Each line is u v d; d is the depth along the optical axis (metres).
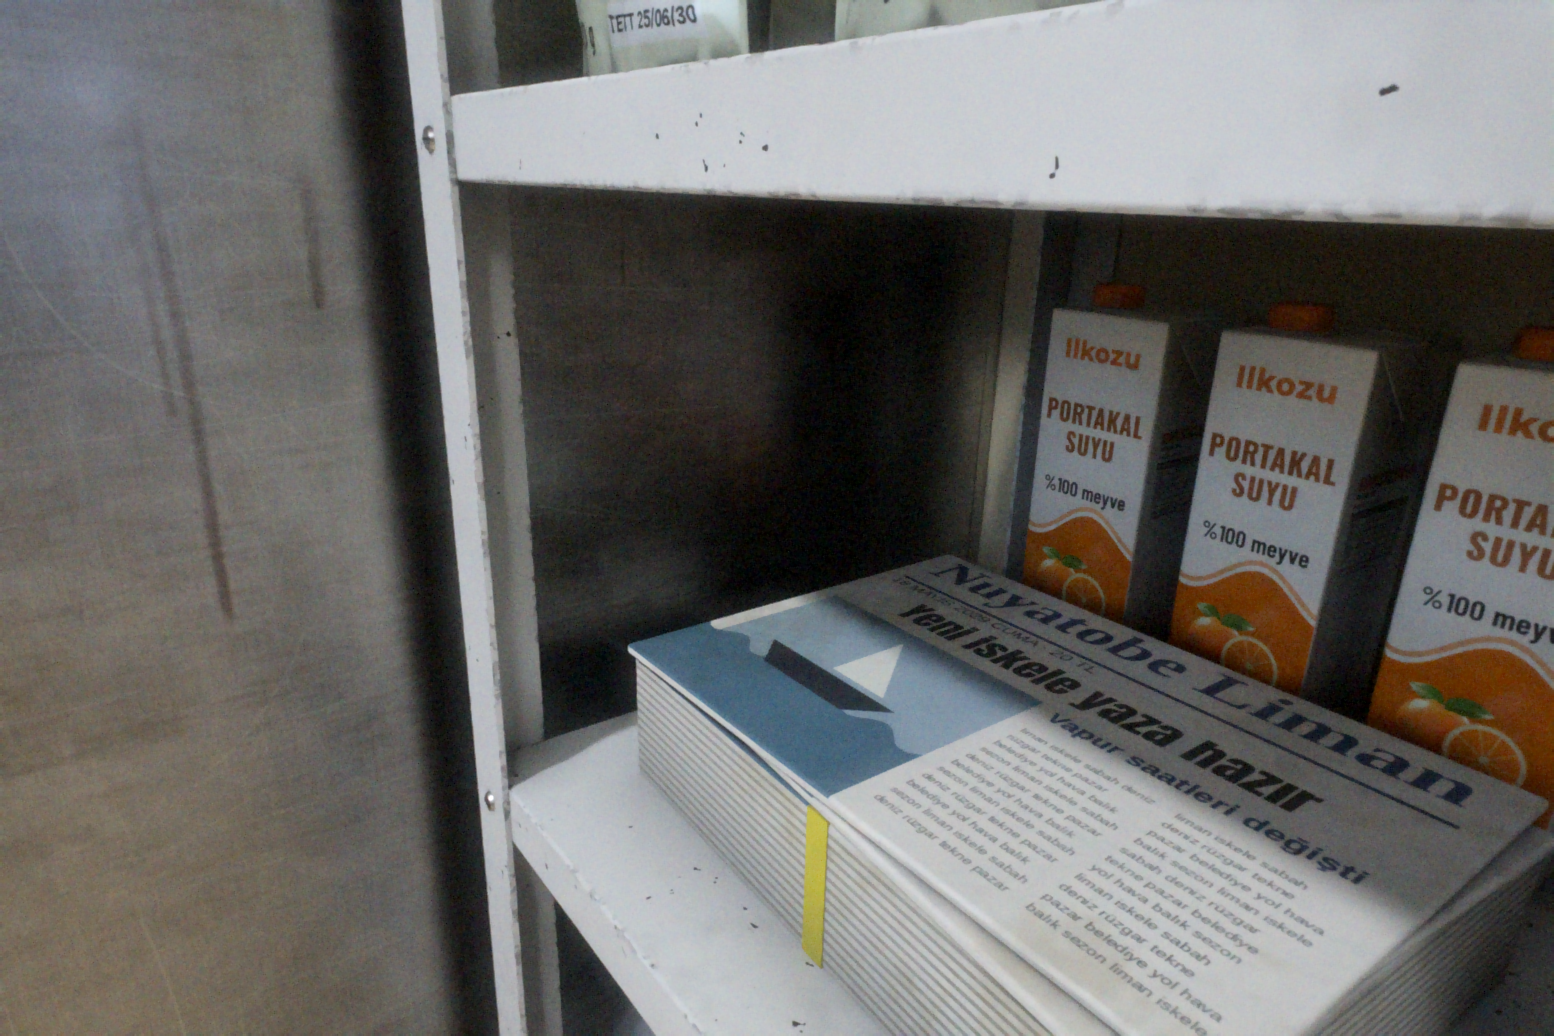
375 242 0.447
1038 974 0.273
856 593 0.509
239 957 0.506
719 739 0.401
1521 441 0.377
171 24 0.384
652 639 0.453
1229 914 0.291
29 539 0.403
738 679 0.419
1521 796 0.353
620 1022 0.681
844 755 0.365
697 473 0.588
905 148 0.185
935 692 0.412
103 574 0.422
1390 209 0.122
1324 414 0.432
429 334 0.473
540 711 0.501
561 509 0.541
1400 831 0.331
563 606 0.559
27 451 0.395
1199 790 0.350
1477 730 0.408
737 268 0.564
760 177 0.222
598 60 0.339
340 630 0.488
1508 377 0.377
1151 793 0.347
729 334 0.574
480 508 0.416
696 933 0.379
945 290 0.667
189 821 0.472
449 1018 0.594
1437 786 0.357
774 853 0.379
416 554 0.500
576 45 0.476
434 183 0.386
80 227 0.385
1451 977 0.327
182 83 0.391
